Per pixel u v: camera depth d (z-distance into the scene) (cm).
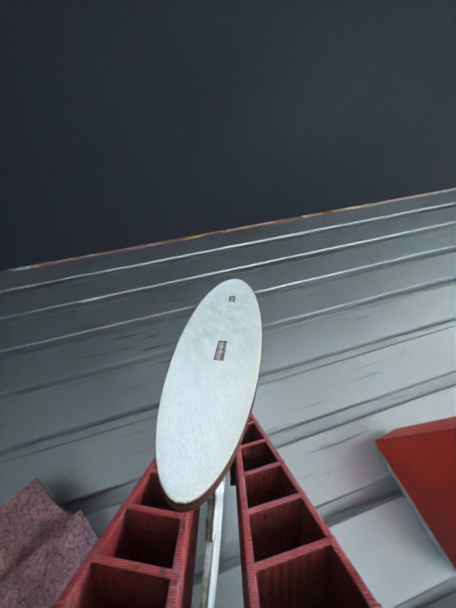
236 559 12.4
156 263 28.3
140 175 23.5
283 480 5.9
